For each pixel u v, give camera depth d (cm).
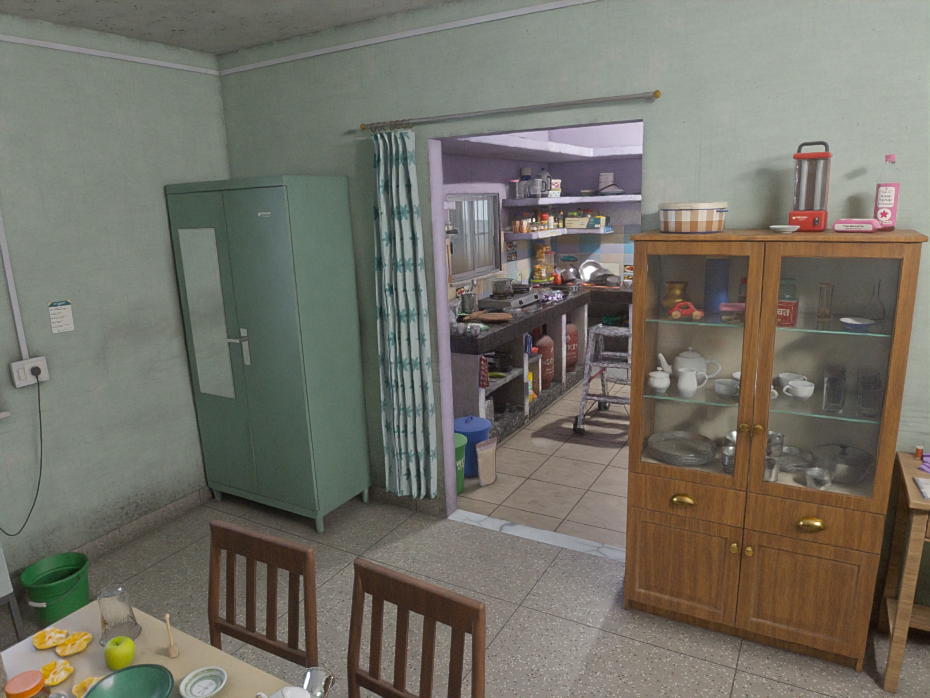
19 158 275.2
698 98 241.6
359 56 313.6
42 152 283.5
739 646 241.9
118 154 315.4
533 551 315.6
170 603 282.2
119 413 328.1
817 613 225.4
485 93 284.9
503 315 466.2
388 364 332.1
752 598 236.5
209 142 362.2
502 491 382.4
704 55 237.1
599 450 438.3
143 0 260.6
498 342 435.9
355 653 157.7
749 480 227.3
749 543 232.3
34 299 286.3
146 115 326.6
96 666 138.2
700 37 236.3
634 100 253.6
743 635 245.5
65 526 307.2
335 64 321.8
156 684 129.1
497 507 362.7
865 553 212.7
